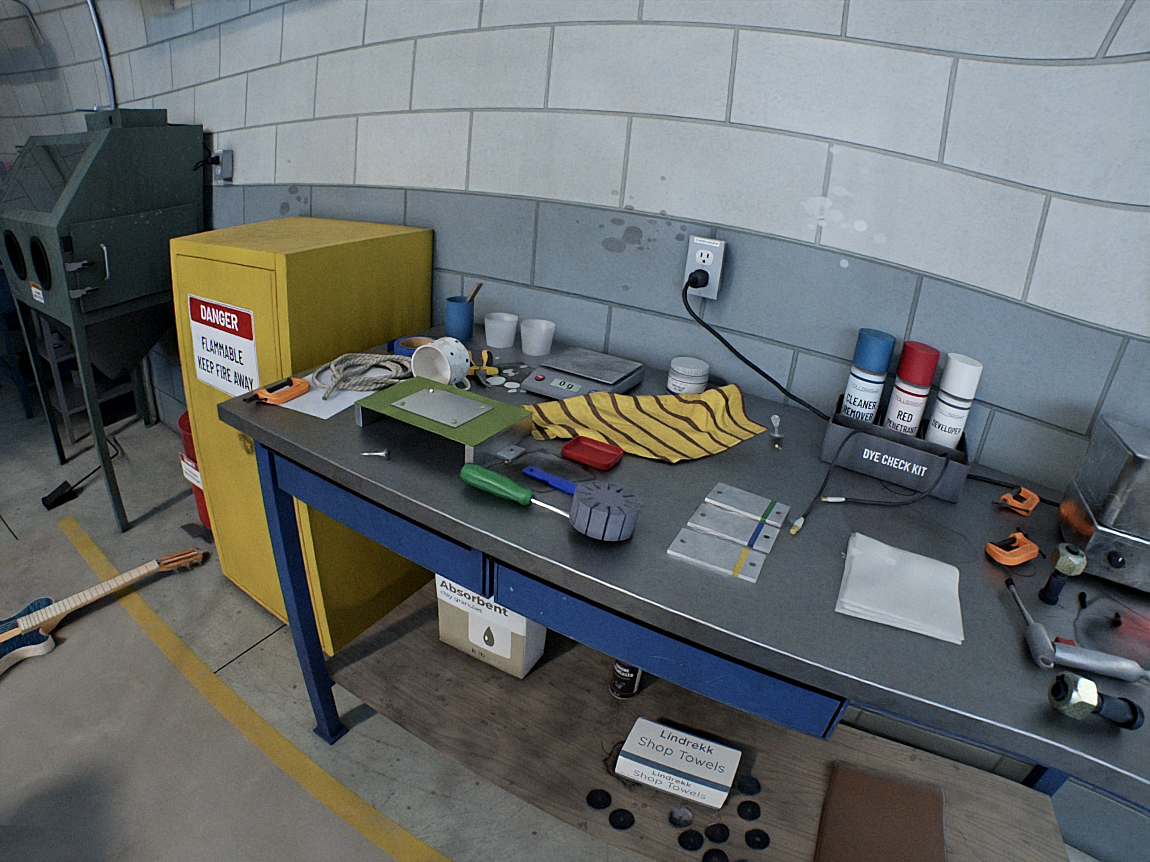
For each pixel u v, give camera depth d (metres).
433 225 1.492
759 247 1.127
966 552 0.761
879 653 0.583
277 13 1.509
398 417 0.909
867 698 0.552
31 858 0.974
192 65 1.797
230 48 1.664
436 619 1.534
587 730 1.260
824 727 0.647
